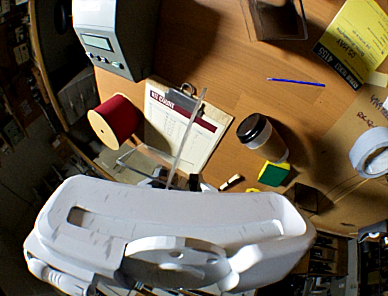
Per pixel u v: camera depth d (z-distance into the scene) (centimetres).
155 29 23.2
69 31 98.4
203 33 22.5
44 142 120.3
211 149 39.7
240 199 11.7
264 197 12.4
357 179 29.4
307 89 22.6
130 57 21.5
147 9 18.3
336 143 26.3
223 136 35.9
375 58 14.2
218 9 19.2
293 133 28.9
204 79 28.2
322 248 203.0
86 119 195.0
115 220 6.9
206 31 22.1
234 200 11.4
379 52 13.3
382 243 40.0
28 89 75.7
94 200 7.4
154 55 28.0
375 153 23.3
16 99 62.4
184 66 27.7
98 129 36.5
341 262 177.9
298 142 29.7
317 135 27.1
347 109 21.5
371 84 16.9
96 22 15.0
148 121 41.5
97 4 12.9
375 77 15.9
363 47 14.3
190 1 19.2
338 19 13.8
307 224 8.4
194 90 30.5
